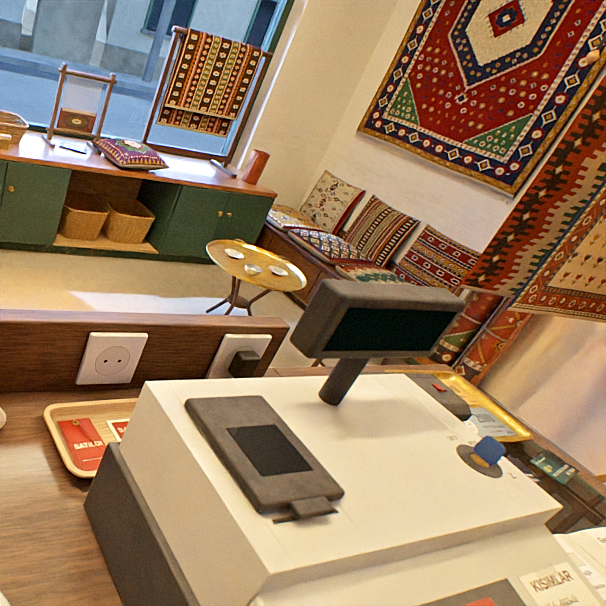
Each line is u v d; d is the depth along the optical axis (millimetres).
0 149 2823
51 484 599
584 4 2501
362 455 461
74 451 638
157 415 458
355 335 449
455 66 3072
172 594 421
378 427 503
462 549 428
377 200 3523
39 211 3022
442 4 3134
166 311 2997
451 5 3085
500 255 2218
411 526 401
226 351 783
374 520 397
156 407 459
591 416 2518
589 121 1911
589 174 2040
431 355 3058
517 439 898
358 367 490
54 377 720
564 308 2175
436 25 3170
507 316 2703
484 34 2923
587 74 2499
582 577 447
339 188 3757
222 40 3105
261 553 347
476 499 447
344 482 425
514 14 2782
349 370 494
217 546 384
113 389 771
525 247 2208
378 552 377
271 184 3997
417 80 3285
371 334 456
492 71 2889
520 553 444
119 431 690
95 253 3382
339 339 445
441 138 3154
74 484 607
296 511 370
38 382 716
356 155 3729
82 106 3122
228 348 781
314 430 475
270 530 366
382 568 391
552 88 2633
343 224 3831
